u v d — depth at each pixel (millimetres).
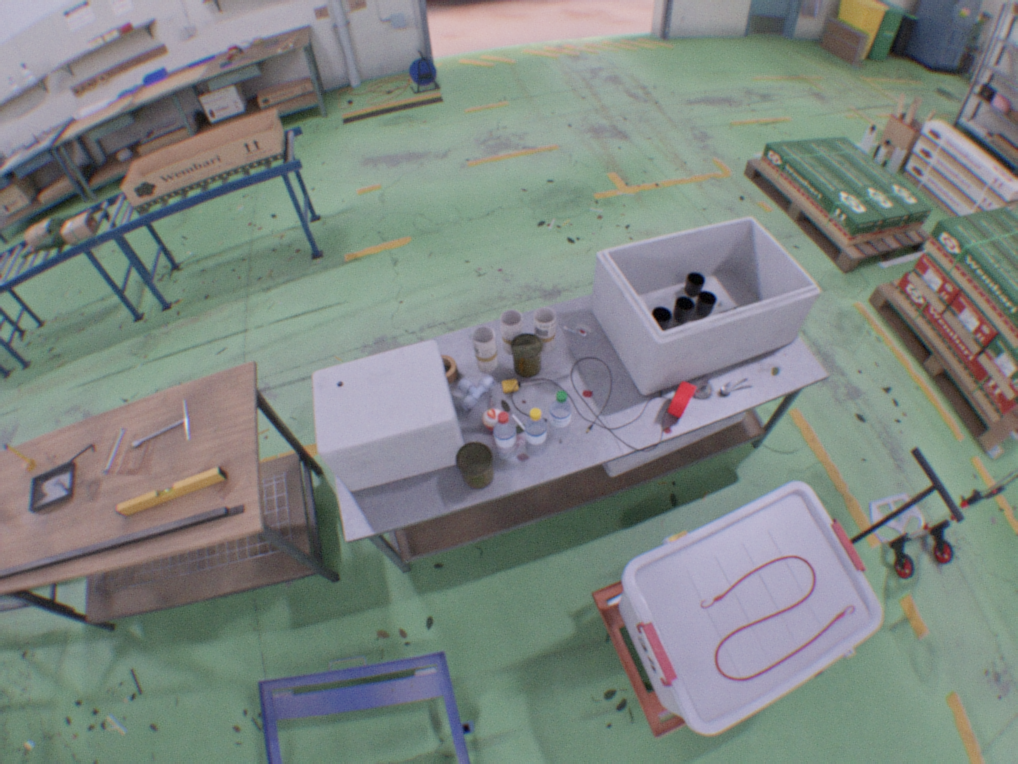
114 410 1537
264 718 1476
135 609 1650
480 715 1617
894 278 2813
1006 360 1812
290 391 2506
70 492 1321
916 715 1403
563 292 2808
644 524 2022
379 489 1511
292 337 2725
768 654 1172
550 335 1711
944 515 1509
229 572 1759
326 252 3145
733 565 1334
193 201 2482
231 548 1818
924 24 5322
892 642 1603
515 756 1524
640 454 1987
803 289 1515
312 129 4292
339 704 1533
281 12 4021
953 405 2216
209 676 1680
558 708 1621
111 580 1691
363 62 4778
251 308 2890
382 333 2700
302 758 1510
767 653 1174
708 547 1372
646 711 1484
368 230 3248
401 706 1641
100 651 1697
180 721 1556
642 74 4686
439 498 1487
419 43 4806
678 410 1538
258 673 1700
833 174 2949
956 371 2186
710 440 2053
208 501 1327
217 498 1333
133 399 2532
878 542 1862
